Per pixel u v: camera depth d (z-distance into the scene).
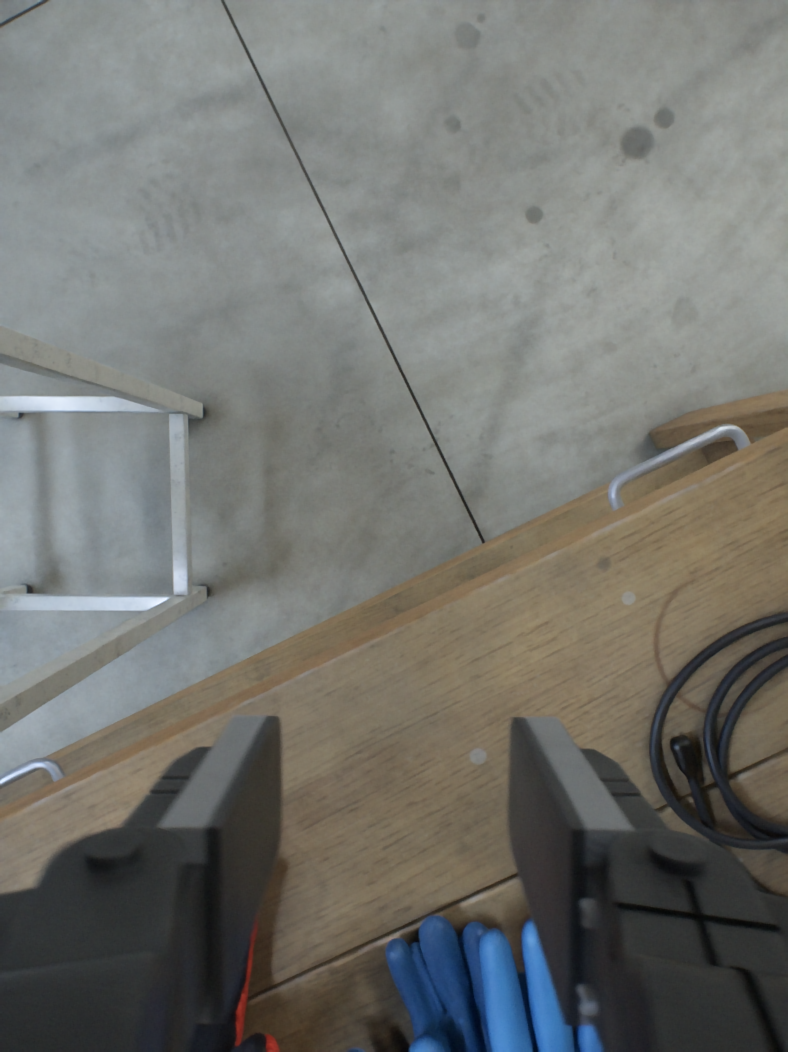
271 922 0.407
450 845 0.402
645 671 0.392
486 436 1.289
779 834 0.394
